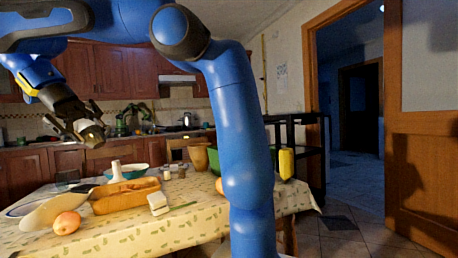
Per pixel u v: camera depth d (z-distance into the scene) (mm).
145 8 418
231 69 404
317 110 2517
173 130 2987
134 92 2905
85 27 411
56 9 394
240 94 407
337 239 1641
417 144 1475
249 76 420
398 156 1602
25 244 551
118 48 2797
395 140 1616
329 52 4997
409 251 1458
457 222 1296
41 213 556
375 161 3957
